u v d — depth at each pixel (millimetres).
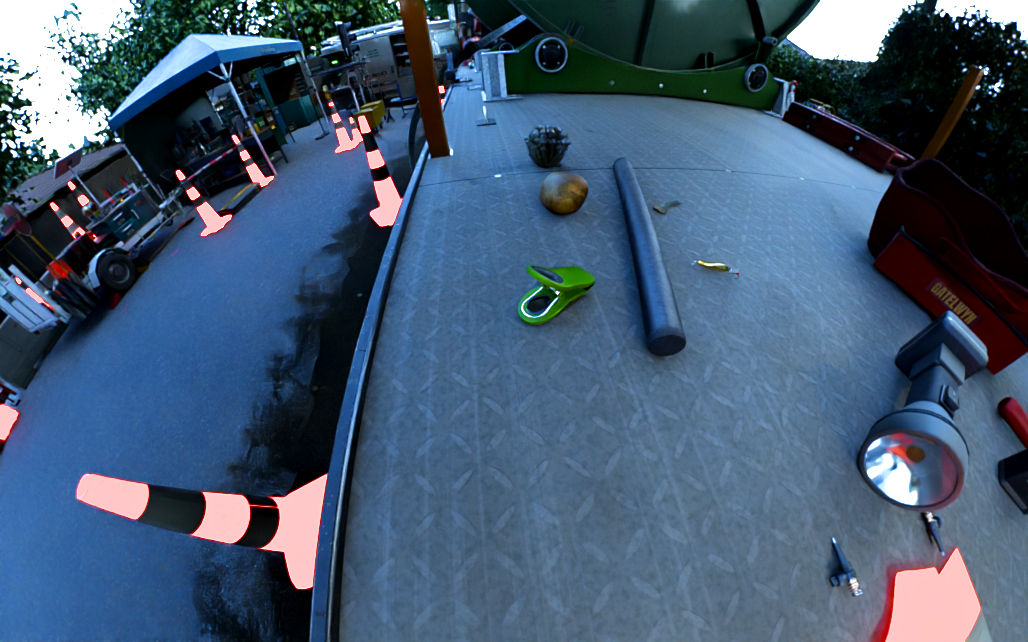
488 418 245
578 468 213
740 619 131
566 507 196
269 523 638
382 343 305
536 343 292
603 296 328
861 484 164
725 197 484
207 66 2482
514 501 202
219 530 496
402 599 161
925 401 141
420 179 592
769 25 929
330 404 1328
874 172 732
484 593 163
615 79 1187
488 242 411
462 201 503
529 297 317
